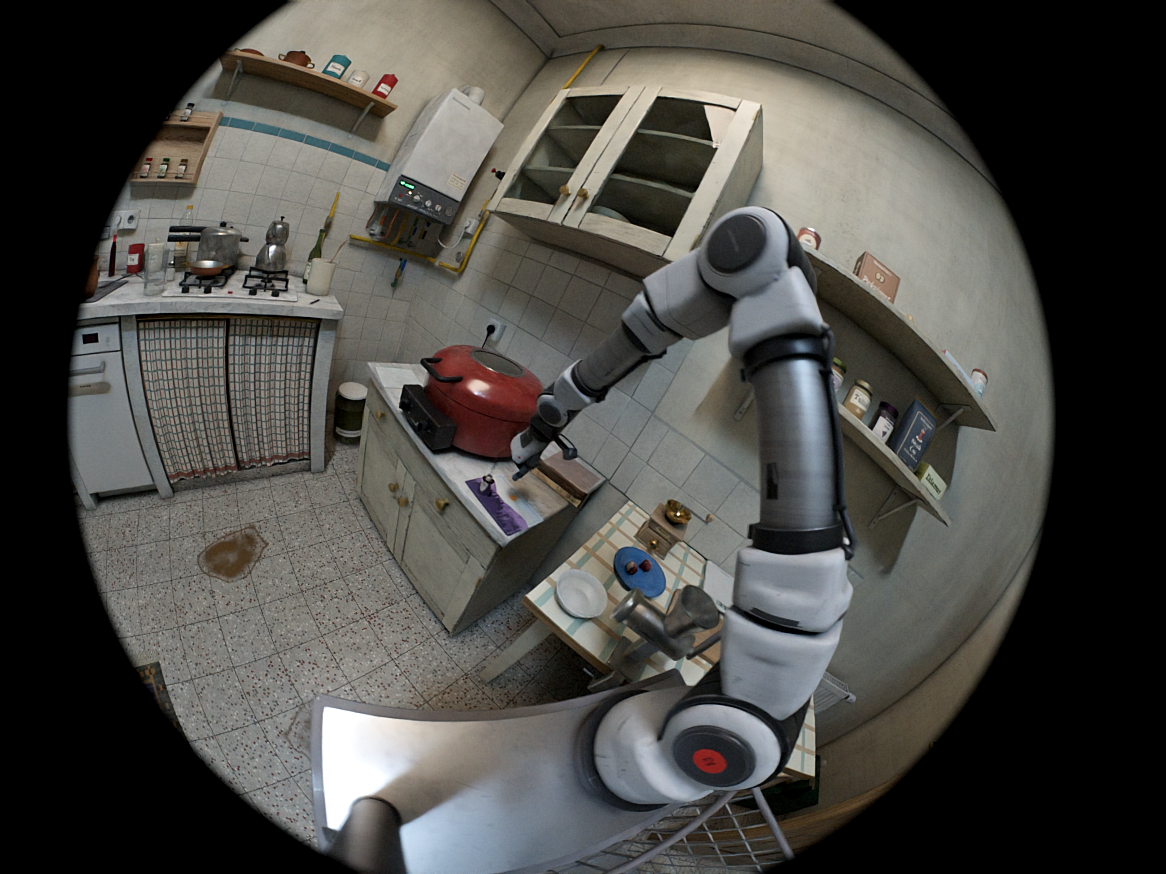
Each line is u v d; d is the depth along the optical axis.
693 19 0.384
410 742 0.137
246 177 0.457
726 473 0.838
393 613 0.861
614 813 0.110
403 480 0.869
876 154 0.320
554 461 1.001
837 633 0.097
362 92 0.513
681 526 0.816
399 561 0.993
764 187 0.642
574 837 0.078
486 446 0.774
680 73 0.651
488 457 0.840
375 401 0.951
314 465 1.155
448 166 1.053
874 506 0.546
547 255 1.129
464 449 0.763
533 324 1.193
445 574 0.809
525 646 0.629
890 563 0.481
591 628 0.485
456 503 0.712
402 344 1.802
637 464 1.002
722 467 0.844
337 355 1.467
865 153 0.351
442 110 0.796
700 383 0.870
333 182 0.845
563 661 1.002
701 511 0.887
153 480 0.344
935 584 0.323
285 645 0.479
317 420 1.071
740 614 0.154
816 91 0.348
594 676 0.469
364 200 1.043
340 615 0.719
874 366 0.539
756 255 0.174
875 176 0.365
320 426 1.099
